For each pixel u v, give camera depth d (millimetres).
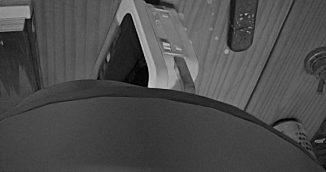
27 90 437
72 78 495
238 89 550
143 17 380
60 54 465
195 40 476
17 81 425
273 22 470
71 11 423
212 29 467
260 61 516
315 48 510
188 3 436
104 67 439
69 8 420
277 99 577
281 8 455
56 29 437
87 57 474
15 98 444
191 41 477
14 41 385
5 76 418
